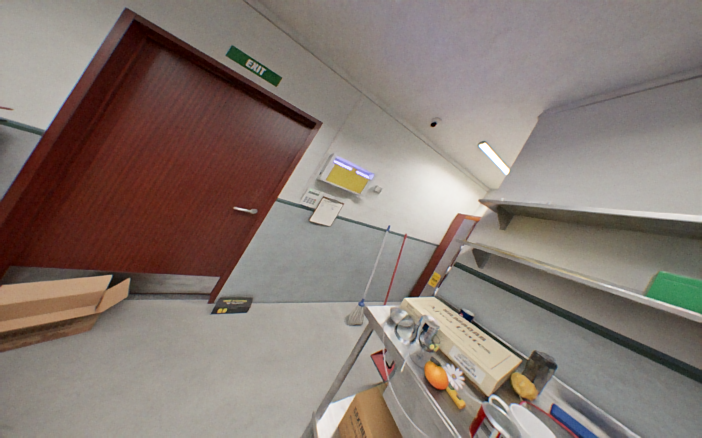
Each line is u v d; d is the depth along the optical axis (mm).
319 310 1571
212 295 1235
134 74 894
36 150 761
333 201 1448
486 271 874
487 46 814
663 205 574
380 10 813
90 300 949
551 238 746
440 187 2077
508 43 776
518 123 1201
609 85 806
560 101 955
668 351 464
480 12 706
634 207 617
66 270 959
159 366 801
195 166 1094
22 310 798
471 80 1006
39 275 920
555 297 660
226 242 1283
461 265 981
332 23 947
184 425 653
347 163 1434
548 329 636
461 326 703
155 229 1084
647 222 496
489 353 578
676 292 396
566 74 820
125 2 768
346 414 680
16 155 741
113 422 607
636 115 723
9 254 847
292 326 1288
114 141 920
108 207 971
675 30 588
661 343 475
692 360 438
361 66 1165
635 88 755
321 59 1155
